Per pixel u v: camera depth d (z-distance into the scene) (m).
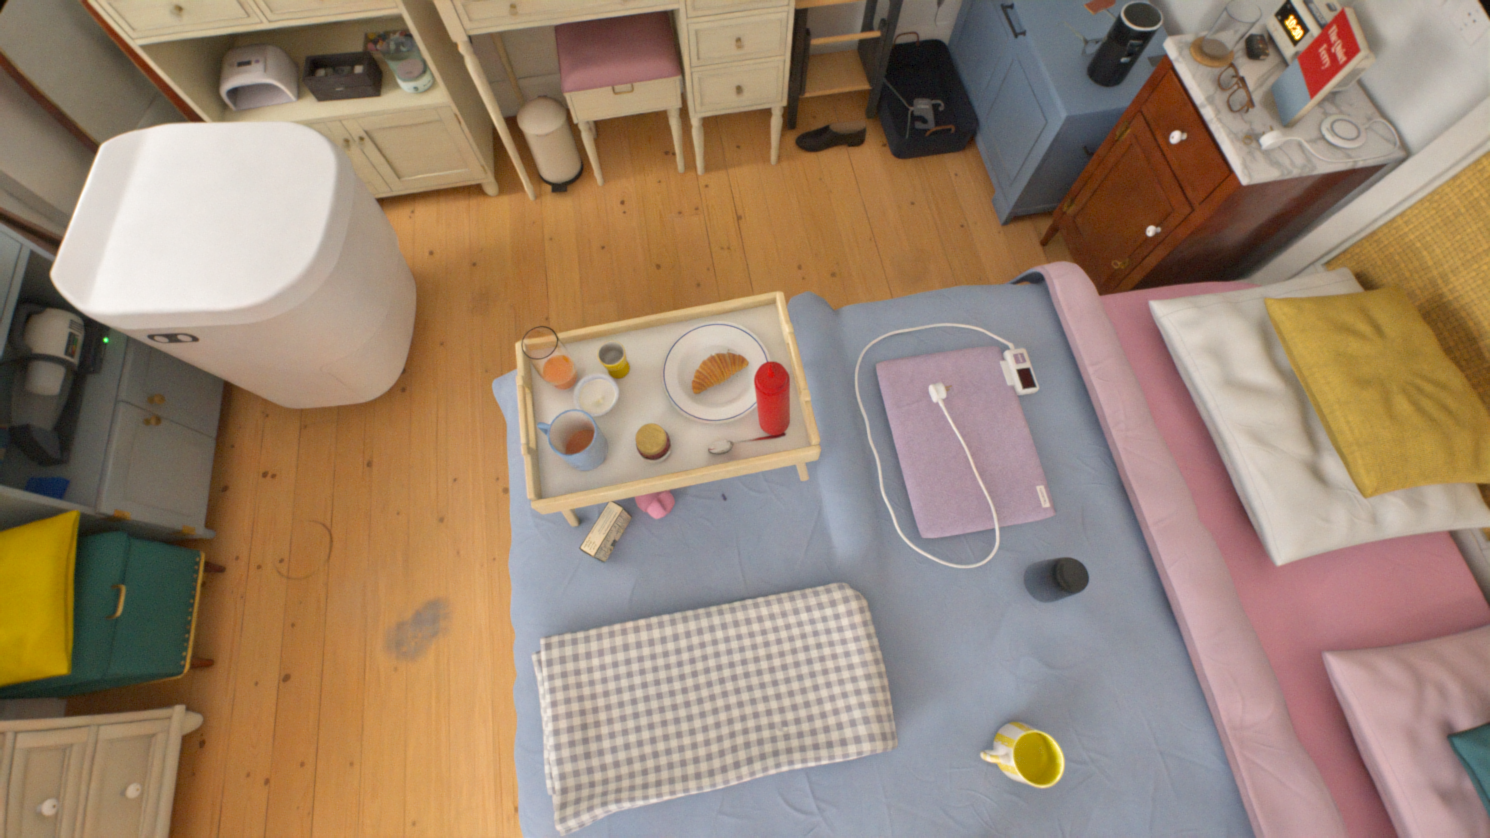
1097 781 1.085
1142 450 1.275
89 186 1.404
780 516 1.256
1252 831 1.067
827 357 1.354
